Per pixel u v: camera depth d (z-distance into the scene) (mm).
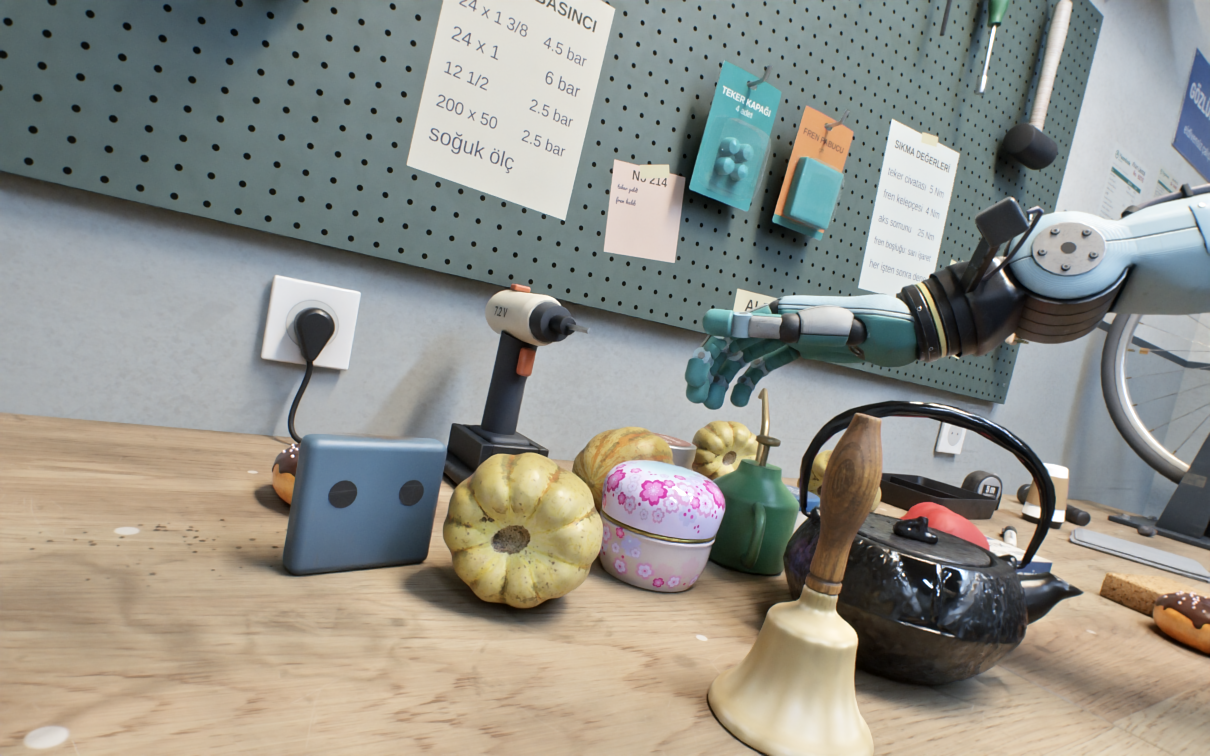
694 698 332
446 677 304
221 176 585
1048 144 1167
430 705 280
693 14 808
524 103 718
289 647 300
